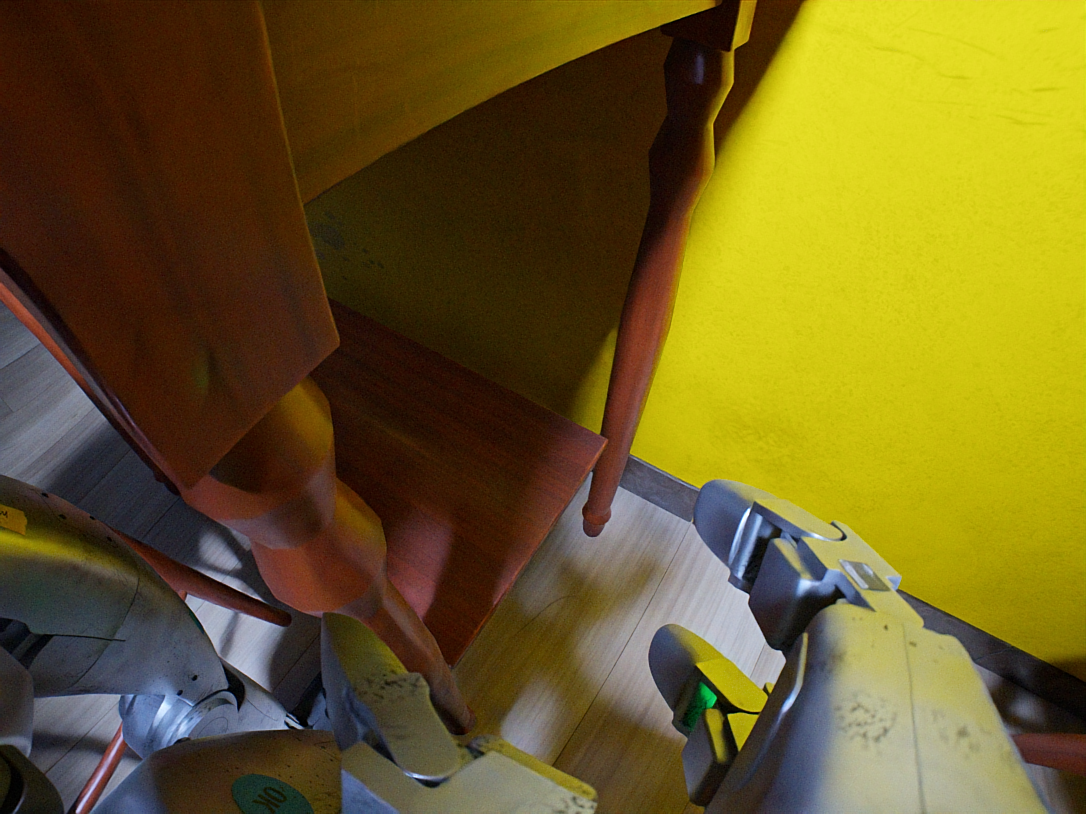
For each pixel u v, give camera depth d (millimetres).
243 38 68
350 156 117
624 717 724
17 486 223
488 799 69
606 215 612
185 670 342
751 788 65
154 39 57
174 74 61
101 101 55
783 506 148
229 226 85
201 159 73
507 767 77
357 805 68
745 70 417
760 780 63
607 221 618
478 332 896
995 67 307
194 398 94
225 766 129
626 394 608
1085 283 356
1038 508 511
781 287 551
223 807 112
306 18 86
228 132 75
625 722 719
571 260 687
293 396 130
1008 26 292
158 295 77
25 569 198
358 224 872
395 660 102
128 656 278
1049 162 323
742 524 151
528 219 678
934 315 462
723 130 470
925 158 376
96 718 642
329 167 113
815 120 413
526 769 77
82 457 931
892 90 356
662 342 550
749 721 133
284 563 170
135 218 67
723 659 164
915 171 388
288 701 702
